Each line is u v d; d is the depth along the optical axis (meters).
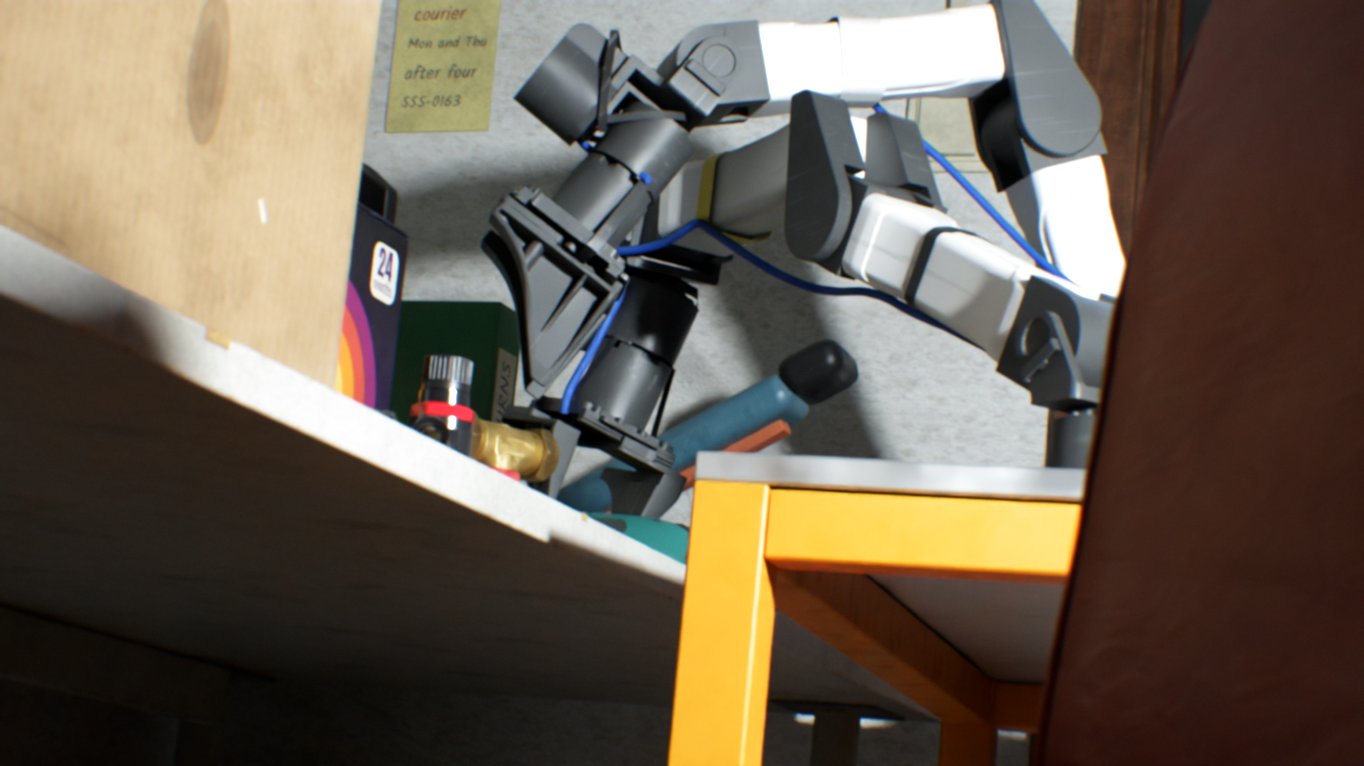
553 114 1.991
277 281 1.340
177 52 1.258
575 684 2.373
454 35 2.813
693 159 2.704
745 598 1.481
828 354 2.382
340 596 1.926
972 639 2.045
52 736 2.468
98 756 2.539
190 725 2.529
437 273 2.764
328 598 1.944
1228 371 0.834
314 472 1.428
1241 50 0.895
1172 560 0.832
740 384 2.639
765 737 2.556
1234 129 0.875
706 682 1.476
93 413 1.321
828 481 1.484
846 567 1.492
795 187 1.927
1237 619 0.787
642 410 2.111
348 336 1.790
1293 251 0.815
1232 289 0.845
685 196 2.078
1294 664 0.752
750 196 2.013
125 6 1.217
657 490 2.092
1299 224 0.815
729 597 1.483
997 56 2.069
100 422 1.343
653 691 2.369
